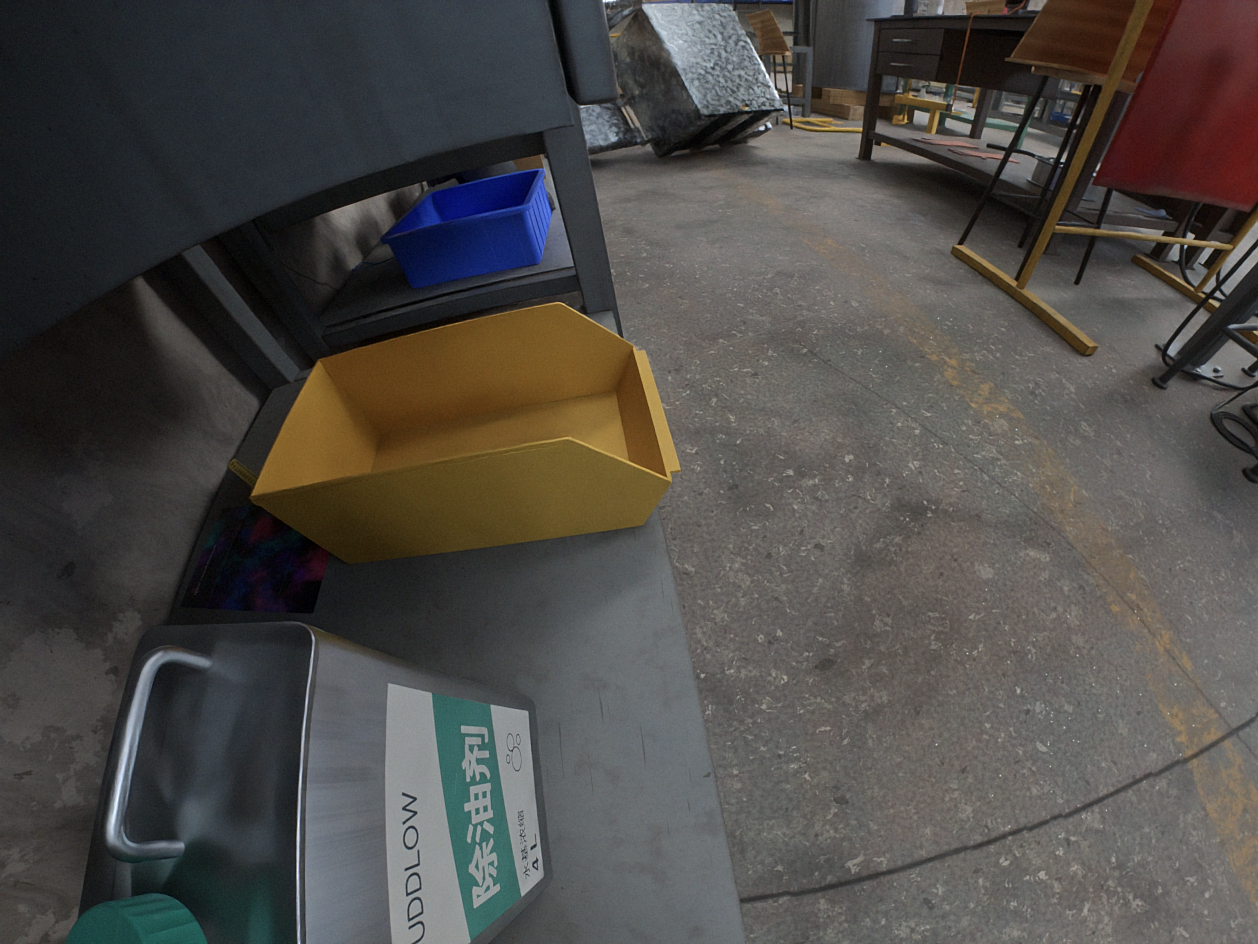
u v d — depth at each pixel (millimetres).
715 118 1591
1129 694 359
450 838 153
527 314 430
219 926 66
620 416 511
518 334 450
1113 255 1050
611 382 527
